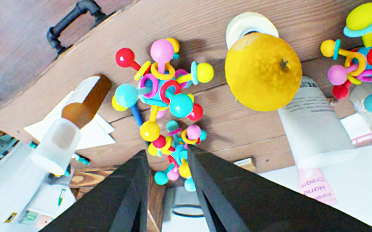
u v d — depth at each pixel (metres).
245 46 0.135
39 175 1.215
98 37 0.191
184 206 0.317
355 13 0.120
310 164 0.141
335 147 0.131
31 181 1.140
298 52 0.192
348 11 0.149
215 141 0.326
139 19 0.177
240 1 0.158
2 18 0.879
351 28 0.127
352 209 0.269
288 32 0.176
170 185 0.479
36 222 1.860
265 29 0.159
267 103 0.139
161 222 0.398
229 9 0.166
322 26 0.163
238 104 0.260
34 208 1.738
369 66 0.133
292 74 0.124
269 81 0.125
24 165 1.160
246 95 0.143
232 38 0.171
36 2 0.807
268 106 0.143
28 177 1.135
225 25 0.179
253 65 0.129
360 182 0.289
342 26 0.160
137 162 0.055
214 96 0.252
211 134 0.312
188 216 0.373
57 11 0.840
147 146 0.333
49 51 1.029
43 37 0.953
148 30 0.187
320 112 0.160
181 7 0.167
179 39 0.194
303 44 0.183
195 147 0.064
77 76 0.233
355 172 0.304
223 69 0.220
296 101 0.179
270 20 0.169
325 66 0.200
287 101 0.140
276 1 0.153
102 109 0.281
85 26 0.918
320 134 0.144
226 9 0.166
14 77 1.198
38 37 0.952
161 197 0.429
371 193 0.271
